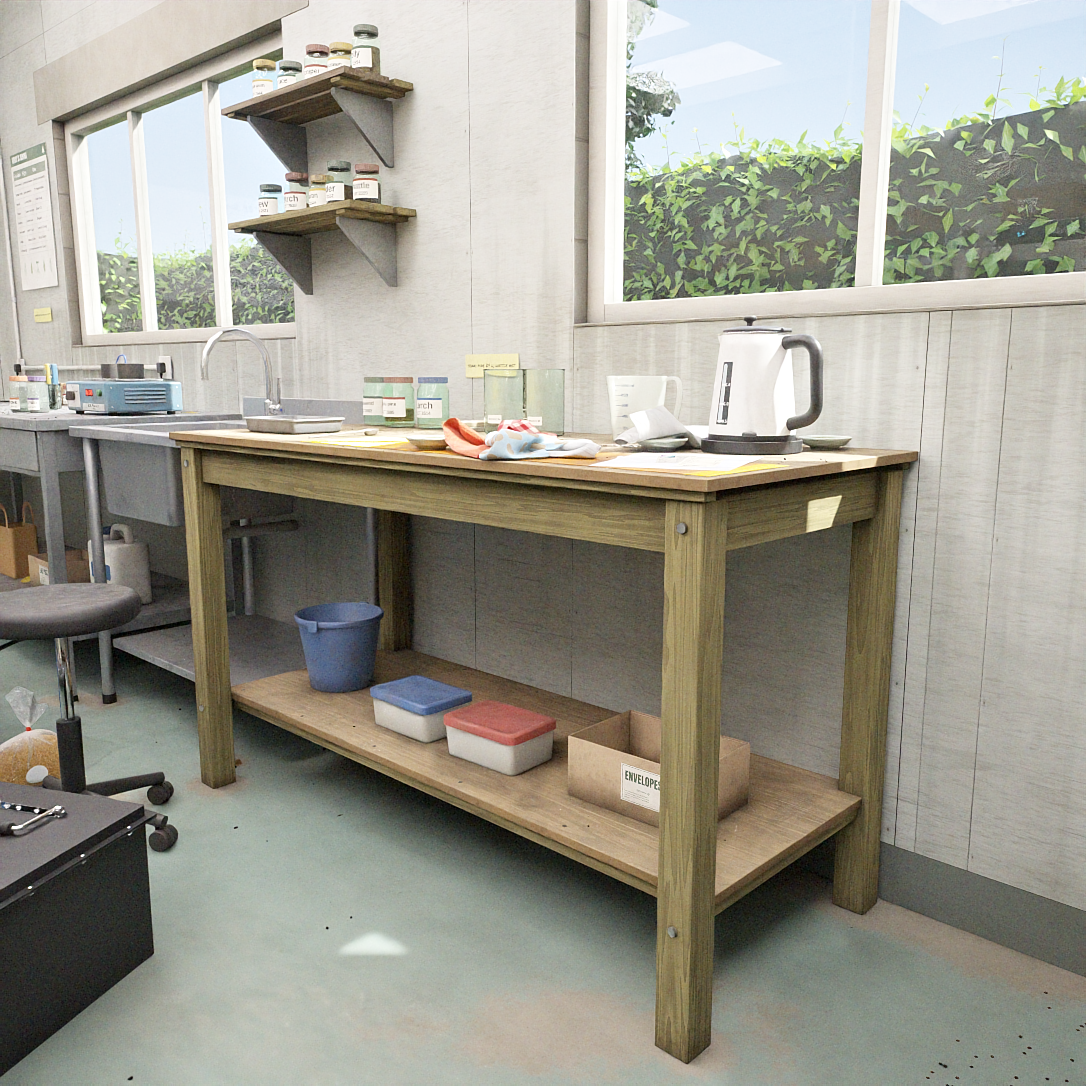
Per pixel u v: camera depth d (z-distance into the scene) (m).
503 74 2.412
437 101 2.584
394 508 1.874
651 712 2.340
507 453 1.605
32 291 4.619
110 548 3.345
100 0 3.791
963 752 1.831
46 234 4.407
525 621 2.600
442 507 1.776
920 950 1.809
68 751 2.187
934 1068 1.506
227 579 3.685
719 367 1.765
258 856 2.156
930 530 1.821
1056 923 1.756
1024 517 1.706
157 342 3.828
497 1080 1.476
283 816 2.349
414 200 2.695
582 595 2.447
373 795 2.464
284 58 3.025
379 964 1.763
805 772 2.007
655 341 2.197
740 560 2.115
